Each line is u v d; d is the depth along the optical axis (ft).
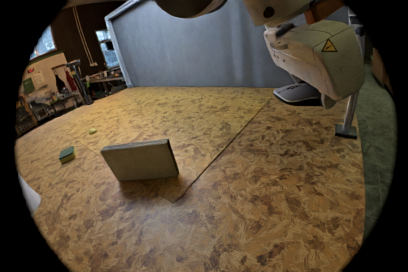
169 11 0.635
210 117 2.339
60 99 10.691
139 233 1.005
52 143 2.614
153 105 3.322
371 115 6.964
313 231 0.830
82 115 3.765
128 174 1.410
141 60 4.866
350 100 1.333
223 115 2.322
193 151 1.683
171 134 2.091
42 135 3.142
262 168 1.326
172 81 4.565
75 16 17.508
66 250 0.920
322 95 0.714
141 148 1.253
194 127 2.152
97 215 1.170
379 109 7.279
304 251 0.755
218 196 1.165
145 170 1.373
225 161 1.478
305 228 0.856
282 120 1.936
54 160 2.054
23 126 15.399
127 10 4.160
